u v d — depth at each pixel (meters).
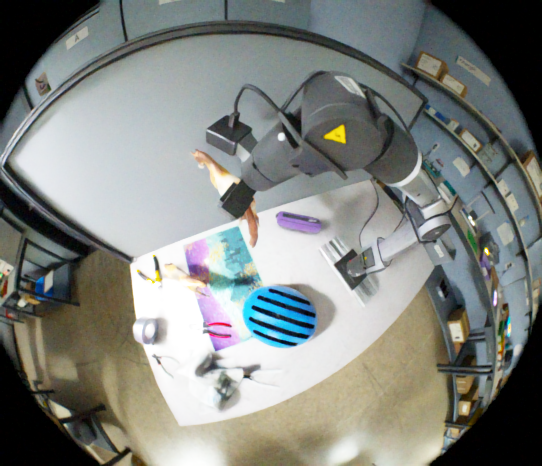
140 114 0.182
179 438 0.475
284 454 0.468
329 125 0.072
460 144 0.621
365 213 0.726
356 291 0.495
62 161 0.132
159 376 0.335
